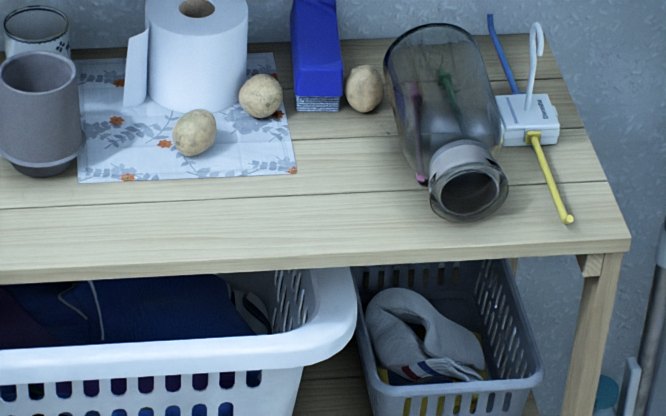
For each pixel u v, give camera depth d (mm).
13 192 1857
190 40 1920
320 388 2165
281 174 1904
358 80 1971
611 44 2178
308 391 2160
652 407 2512
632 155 2288
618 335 2480
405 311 2190
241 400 1955
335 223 1843
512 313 2135
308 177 1902
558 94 2046
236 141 1943
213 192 1874
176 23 1934
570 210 1880
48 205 1844
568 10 2139
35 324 2072
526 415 2146
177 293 2115
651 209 2348
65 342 2070
